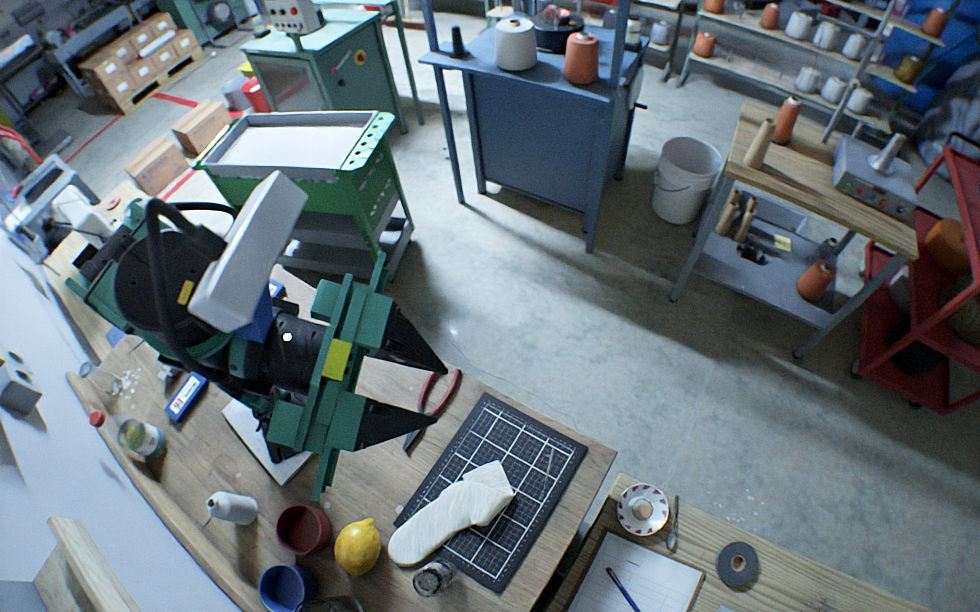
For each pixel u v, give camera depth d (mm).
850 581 610
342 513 706
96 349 1099
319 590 631
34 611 231
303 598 583
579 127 1658
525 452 741
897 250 998
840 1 1769
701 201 1971
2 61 4090
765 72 2497
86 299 212
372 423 301
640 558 713
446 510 688
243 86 2973
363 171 1548
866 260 1688
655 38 2698
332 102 2078
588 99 1296
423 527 675
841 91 2178
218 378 282
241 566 654
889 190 1004
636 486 779
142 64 3601
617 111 1704
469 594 618
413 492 720
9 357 549
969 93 1756
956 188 1057
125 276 194
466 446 756
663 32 2633
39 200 1477
